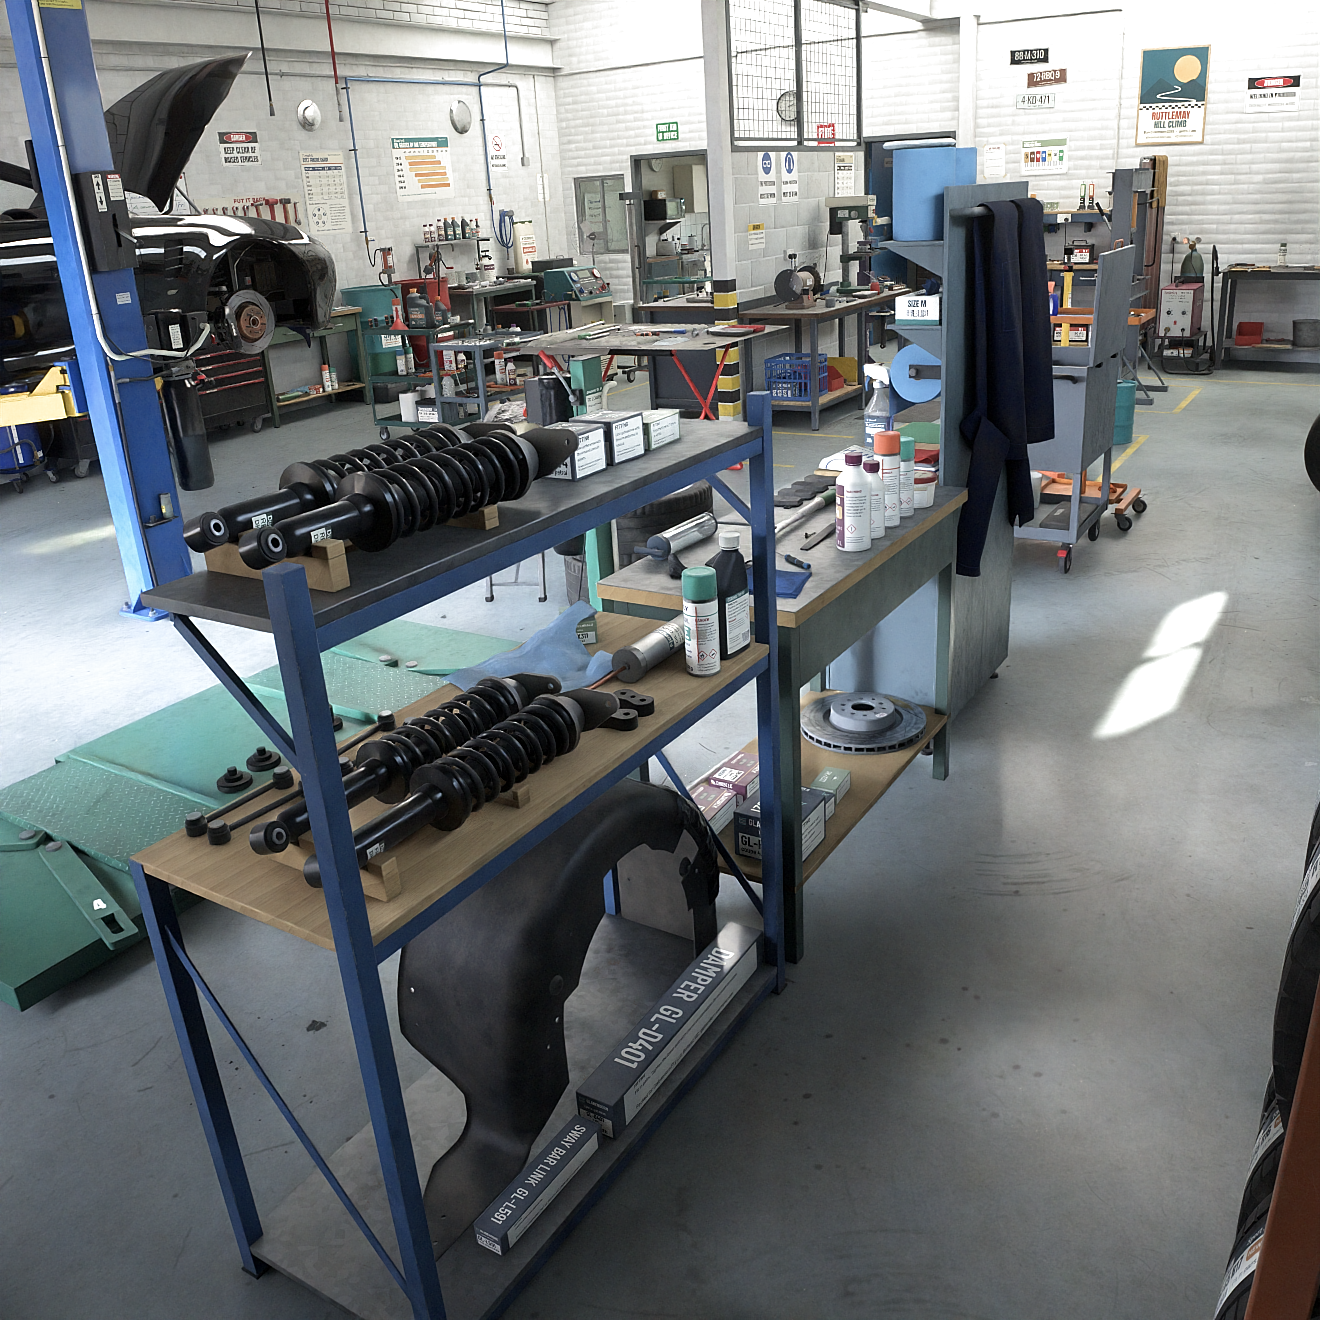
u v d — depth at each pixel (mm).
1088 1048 2428
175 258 6036
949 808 3398
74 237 4926
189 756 3803
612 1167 2130
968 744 3768
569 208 13938
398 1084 1578
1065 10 10388
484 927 2119
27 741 4236
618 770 1945
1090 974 2654
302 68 10480
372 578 1447
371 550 1505
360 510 1456
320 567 1399
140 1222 2136
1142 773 3514
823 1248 2008
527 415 4555
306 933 1515
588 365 4287
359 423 10107
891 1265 1965
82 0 4759
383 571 1472
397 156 11617
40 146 4828
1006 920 2871
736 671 2249
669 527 4895
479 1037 2111
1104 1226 2005
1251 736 3689
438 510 1540
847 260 9485
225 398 9616
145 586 5509
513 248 12970
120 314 5157
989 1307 1874
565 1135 2138
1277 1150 1491
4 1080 2521
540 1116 2151
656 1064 2276
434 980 2157
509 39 12695
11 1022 2711
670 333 7111
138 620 5465
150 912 1733
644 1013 2519
